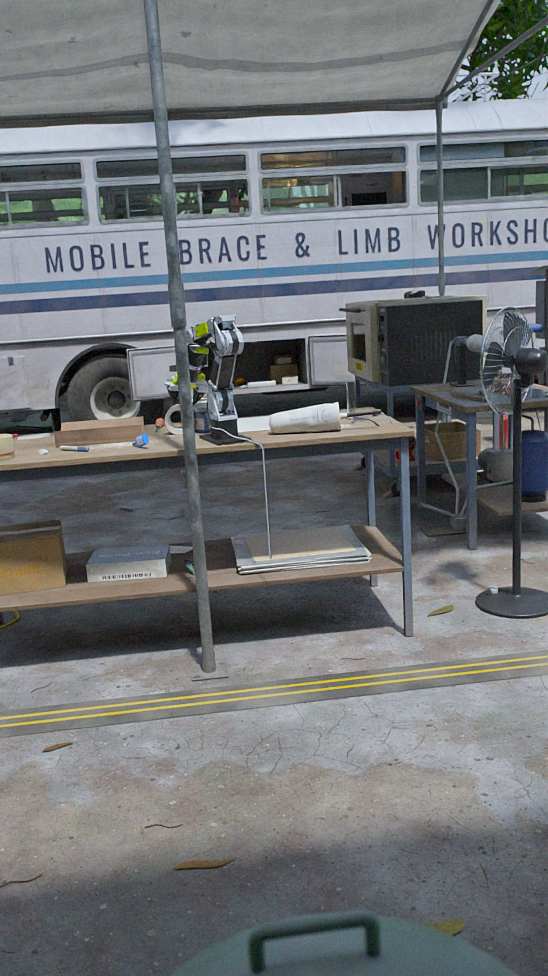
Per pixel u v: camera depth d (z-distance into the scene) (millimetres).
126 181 7083
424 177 7459
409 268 7528
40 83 5284
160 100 2548
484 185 7536
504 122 7379
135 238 7195
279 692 2806
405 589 3148
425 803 2173
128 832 2133
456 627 3254
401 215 7415
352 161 9170
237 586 3069
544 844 1988
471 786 2232
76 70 5215
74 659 3190
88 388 7470
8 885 1967
